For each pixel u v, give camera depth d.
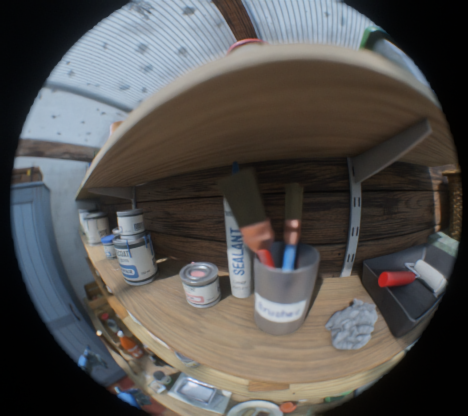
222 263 0.350
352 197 0.211
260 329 0.144
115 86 0.238
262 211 0.149
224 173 0.322
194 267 0.241
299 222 0.185
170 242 0.419
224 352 0.104
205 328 0.148
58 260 0.314
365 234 0.211
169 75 0.301
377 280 0.117
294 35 0.146
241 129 0.124
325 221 0.249
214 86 0.060
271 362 0.082
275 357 0.089
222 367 0.079
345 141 0.131
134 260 0.235
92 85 0.156
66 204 0.557
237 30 0.115
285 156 0.234
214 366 0.080
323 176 0.243
